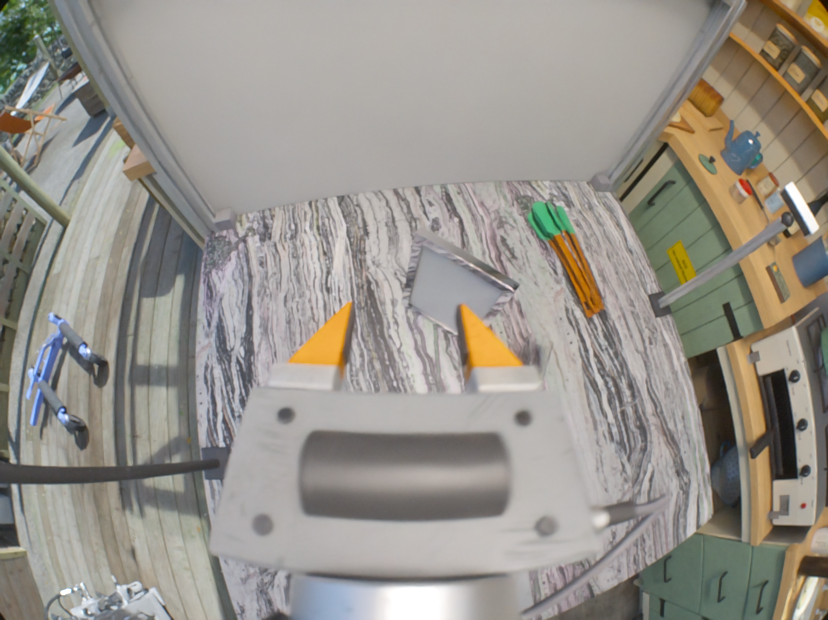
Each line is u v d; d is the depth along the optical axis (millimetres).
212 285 583
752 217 572
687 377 570
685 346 793
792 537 278
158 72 284
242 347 543
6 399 918
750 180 658
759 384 554
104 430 1038
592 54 389
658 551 426
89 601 453
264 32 299
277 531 67
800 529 274
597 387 555
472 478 72
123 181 1596
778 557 281
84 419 1035
